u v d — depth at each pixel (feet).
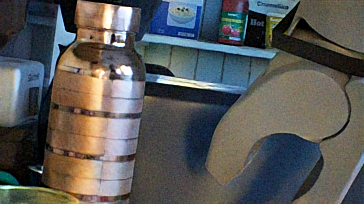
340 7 1.467
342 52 1.520
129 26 2.266
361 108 1.505
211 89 2.810
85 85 2.219
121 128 2.258
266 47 7.839
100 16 2.237
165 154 2.612
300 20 1.654
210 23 8.565
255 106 1.608
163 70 3.517
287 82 1.550
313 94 1.537
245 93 1.644
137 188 2.618
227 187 2.610
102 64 2.218
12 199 2.003
